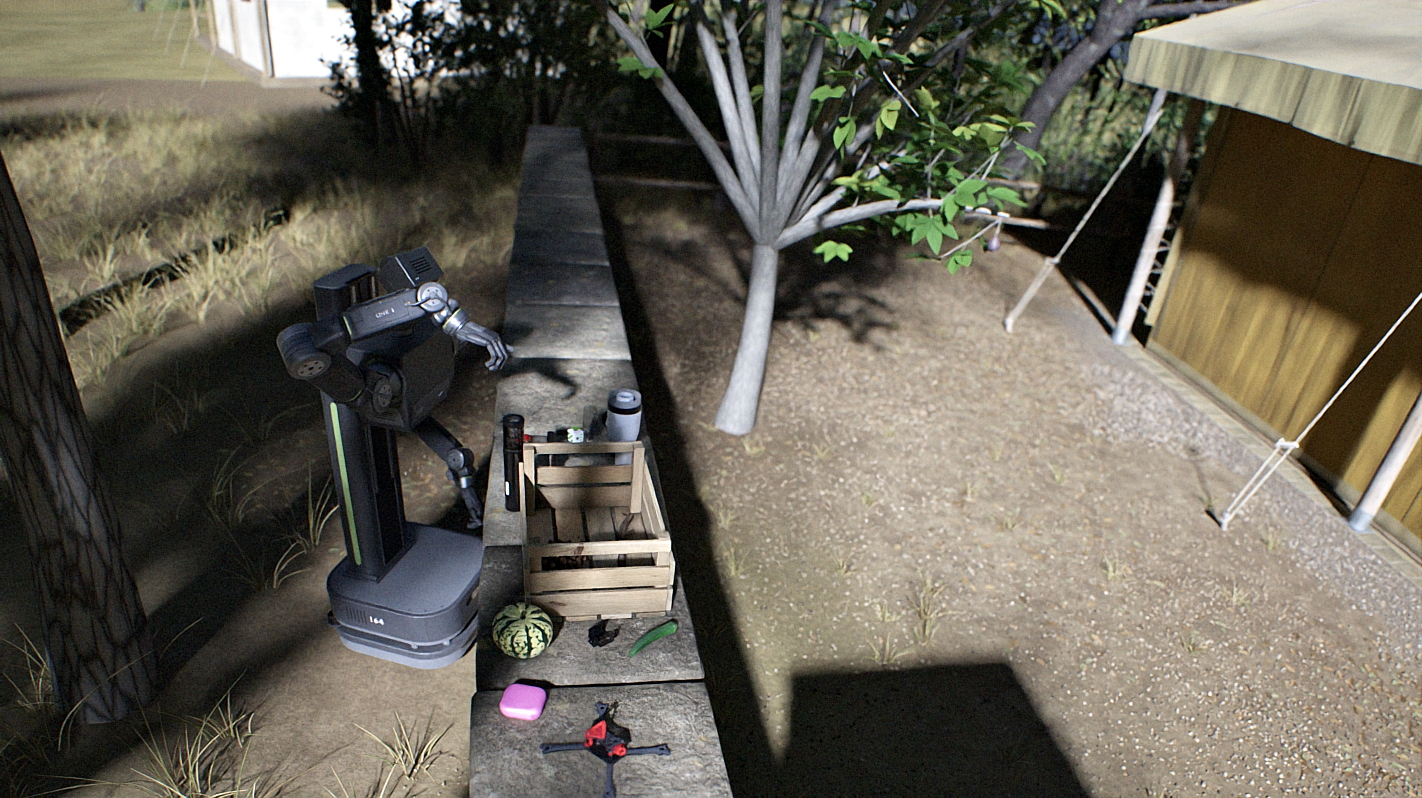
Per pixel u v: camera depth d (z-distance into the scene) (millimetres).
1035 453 4393
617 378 2726
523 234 3964
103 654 2070
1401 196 4068
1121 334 6219
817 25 2585
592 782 1422
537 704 1512
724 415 4066
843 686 2756
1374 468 4362
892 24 3182
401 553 2593
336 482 2294
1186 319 5771
